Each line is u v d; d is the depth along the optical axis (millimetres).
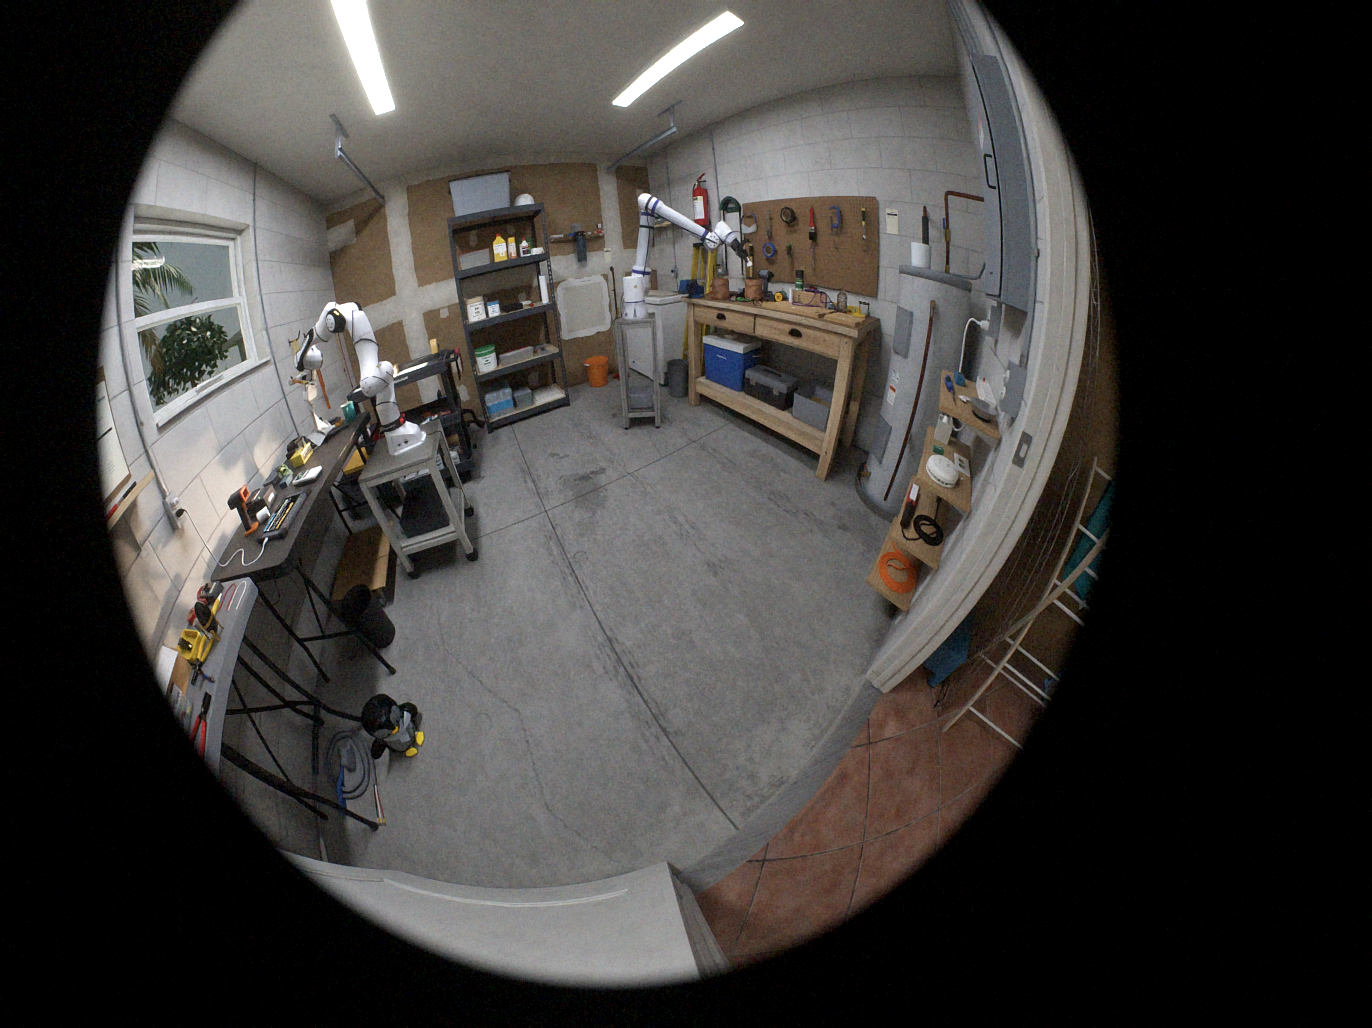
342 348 2008
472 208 2047
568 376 3393
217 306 464
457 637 983
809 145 1360
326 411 1576
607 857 270
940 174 613
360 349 976
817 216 1540
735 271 2454
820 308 1514
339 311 887
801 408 1689
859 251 1343
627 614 1086
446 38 650
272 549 432
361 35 335
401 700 665
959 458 497
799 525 1301
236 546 375
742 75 1190
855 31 410
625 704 753
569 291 3097
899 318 964
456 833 267
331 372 1743
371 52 457
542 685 828
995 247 210
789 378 1872
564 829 357
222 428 476
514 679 843
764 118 1561
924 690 336
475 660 898
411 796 331
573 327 3245
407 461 1098
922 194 788
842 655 668
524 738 639
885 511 1107
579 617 1092
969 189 467
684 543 1378
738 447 2011
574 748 617
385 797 278
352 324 929
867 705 449
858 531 1131
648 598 1141
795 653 763
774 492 1556
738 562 1213
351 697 582
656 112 1864
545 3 622
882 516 1128
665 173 2813
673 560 1300
